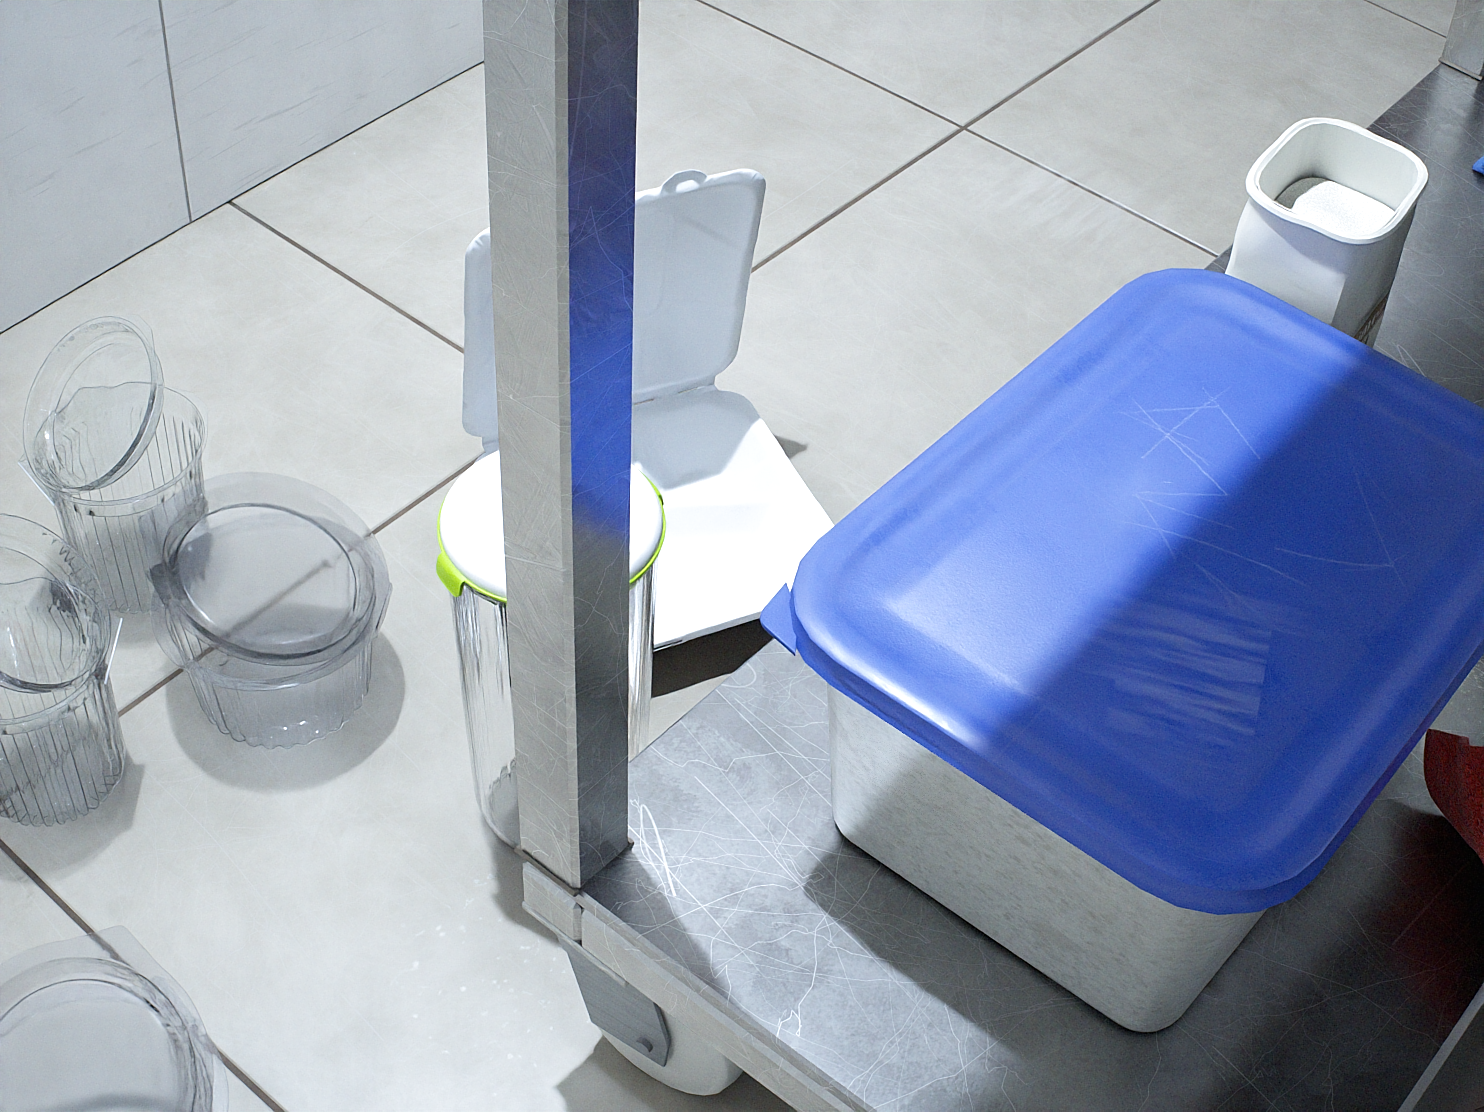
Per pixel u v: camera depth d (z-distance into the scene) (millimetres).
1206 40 1927
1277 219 1066
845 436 1484
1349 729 860
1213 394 1011
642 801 1014
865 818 973
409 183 1677
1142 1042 930
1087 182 1736
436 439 1456
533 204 698
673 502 1388
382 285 1578
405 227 1633
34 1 1377
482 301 1276
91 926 1145
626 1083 1099
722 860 991
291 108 1649
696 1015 956
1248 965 963
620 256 731
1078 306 1611
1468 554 942
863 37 1884
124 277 1570
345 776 1237
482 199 1666
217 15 1528
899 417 1503
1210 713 861
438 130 1735
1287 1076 919
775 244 1644
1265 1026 938
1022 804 835
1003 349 1566
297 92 1645
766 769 1033
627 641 884
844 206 1689
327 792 1227
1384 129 1504
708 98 1792
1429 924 985
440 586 1355
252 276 1578
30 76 1409
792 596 899
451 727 1270
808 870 990
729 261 1352
